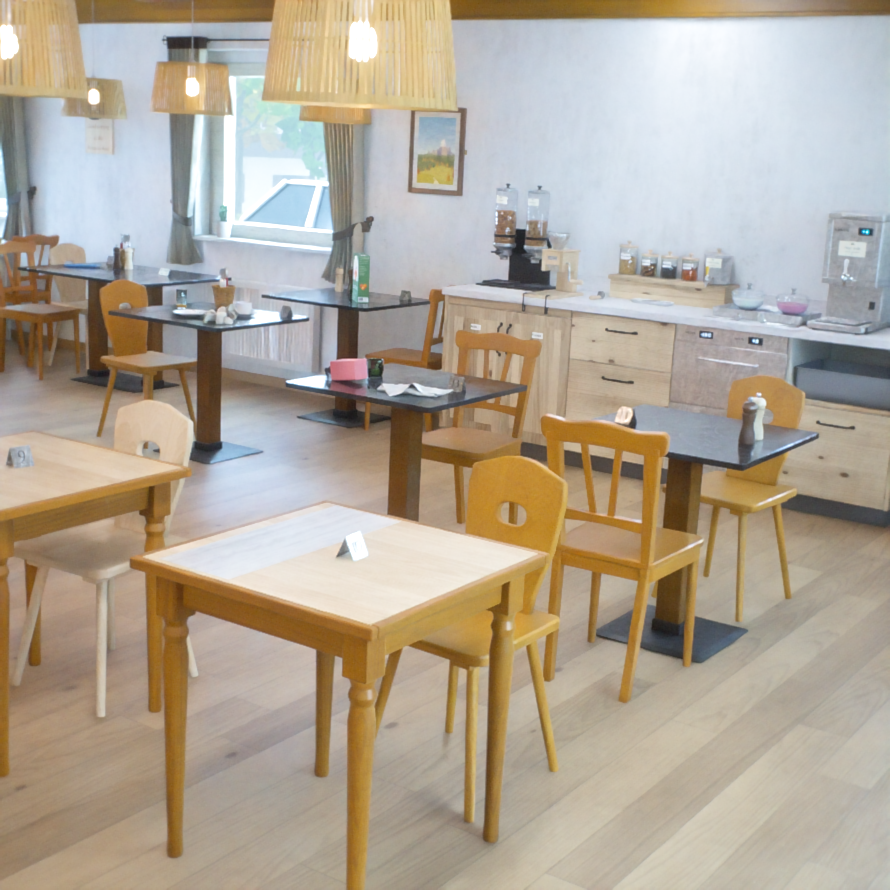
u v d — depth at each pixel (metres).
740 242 7.254
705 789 3.734
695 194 7.358
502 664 3.279
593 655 4.679
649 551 4.200
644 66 7.413
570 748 3.948
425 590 2.954
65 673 4.312
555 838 3.432
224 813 3.478
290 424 8.148
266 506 6.342
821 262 7.020
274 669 4.424
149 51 9.521
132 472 3.838
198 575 2.982
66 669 4.344
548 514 3.670
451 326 7.657
